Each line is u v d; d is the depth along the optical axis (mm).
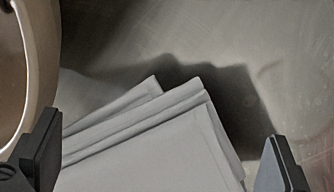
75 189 418
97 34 466
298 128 416
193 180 407
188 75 442
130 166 406
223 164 396
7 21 498
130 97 426
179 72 445
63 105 526
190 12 414
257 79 414
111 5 445
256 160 449
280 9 379
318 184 431
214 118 410
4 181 141
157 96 421
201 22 414
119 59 467
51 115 177
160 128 401
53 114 178
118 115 421
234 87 427
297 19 377
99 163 409
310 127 411
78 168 414
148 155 402
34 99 359
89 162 412
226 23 404
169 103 419
